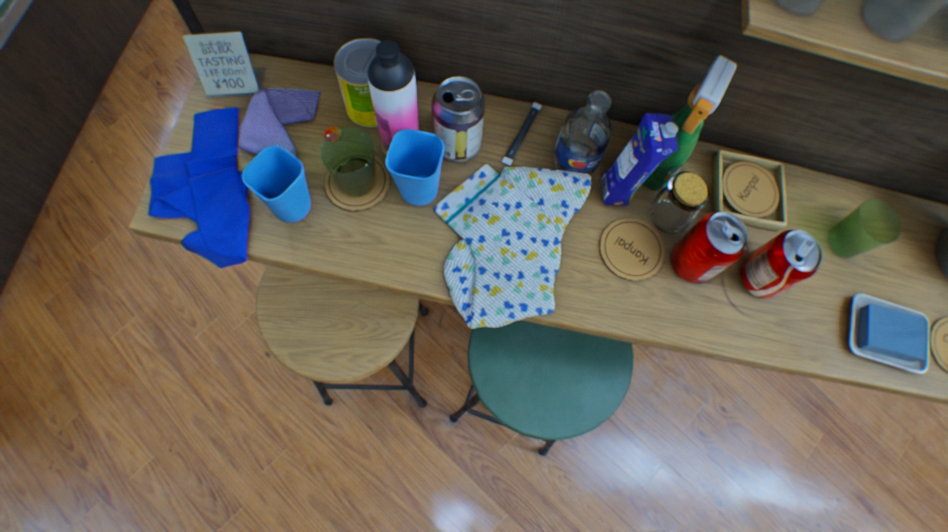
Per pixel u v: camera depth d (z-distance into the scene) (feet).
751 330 2.362
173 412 4.979
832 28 1.542
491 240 2.397
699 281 2.359
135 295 5.327
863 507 4.940
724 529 4.847
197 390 5.060
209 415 4.991
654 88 2.403
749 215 2.479
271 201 2.123
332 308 3.318
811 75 2.085
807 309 2.405
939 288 2.470
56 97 5.443
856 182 2.641
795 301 2.415
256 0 2.357
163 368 5.108
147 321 5.248
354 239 2.420
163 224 2.404
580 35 2.203
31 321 5.181
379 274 2.373
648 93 2.444
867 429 5.194
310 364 3.203
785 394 5.286
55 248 5.446
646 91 2.435
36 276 5.337
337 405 5.088
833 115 2.263
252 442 4.935
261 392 5.089
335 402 5.096
